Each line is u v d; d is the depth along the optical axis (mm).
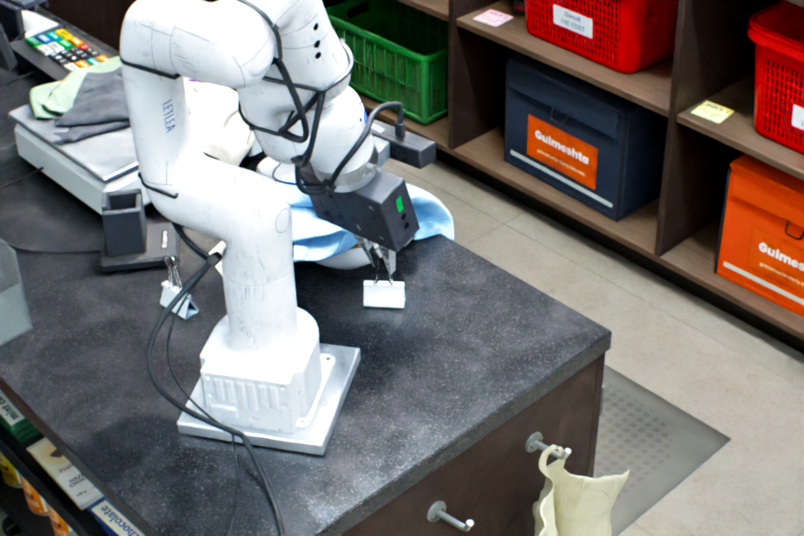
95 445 1466
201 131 1854
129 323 1653
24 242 1800
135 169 1817
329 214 1602
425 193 1752
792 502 2645
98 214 1859
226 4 1241
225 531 1365
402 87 3690
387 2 3996
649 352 3044
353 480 1433
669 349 3053
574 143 3300
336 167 1485
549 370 1590
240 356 1456
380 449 1474
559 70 3297
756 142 2866
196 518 1379
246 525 1373
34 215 1857
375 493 1420
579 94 3199
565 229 3453
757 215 2959
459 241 3402
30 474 1691
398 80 3685
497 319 1670
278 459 1457
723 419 2856
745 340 3082
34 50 2241
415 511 1503
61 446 1481
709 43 2932
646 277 3284
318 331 1646
